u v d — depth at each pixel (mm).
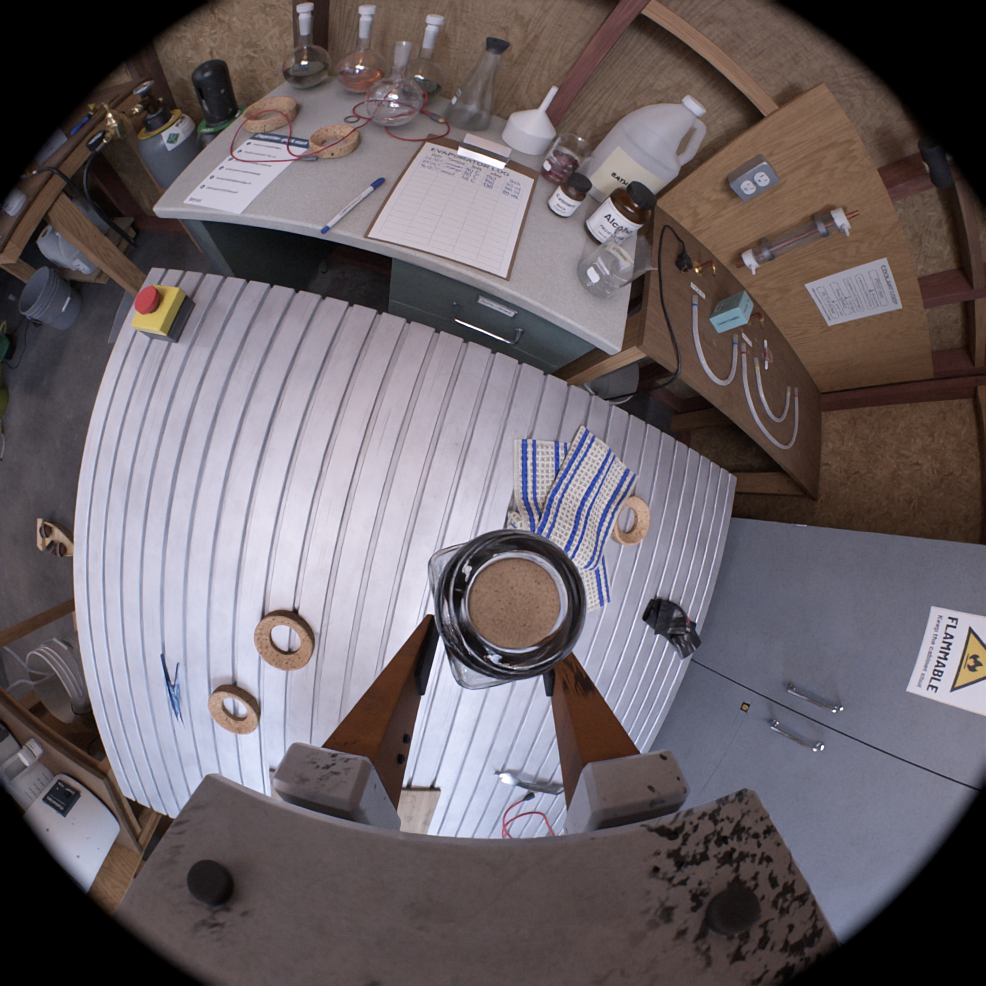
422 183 369
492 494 470
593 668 550
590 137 457
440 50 265
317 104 281
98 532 264
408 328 431
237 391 346
